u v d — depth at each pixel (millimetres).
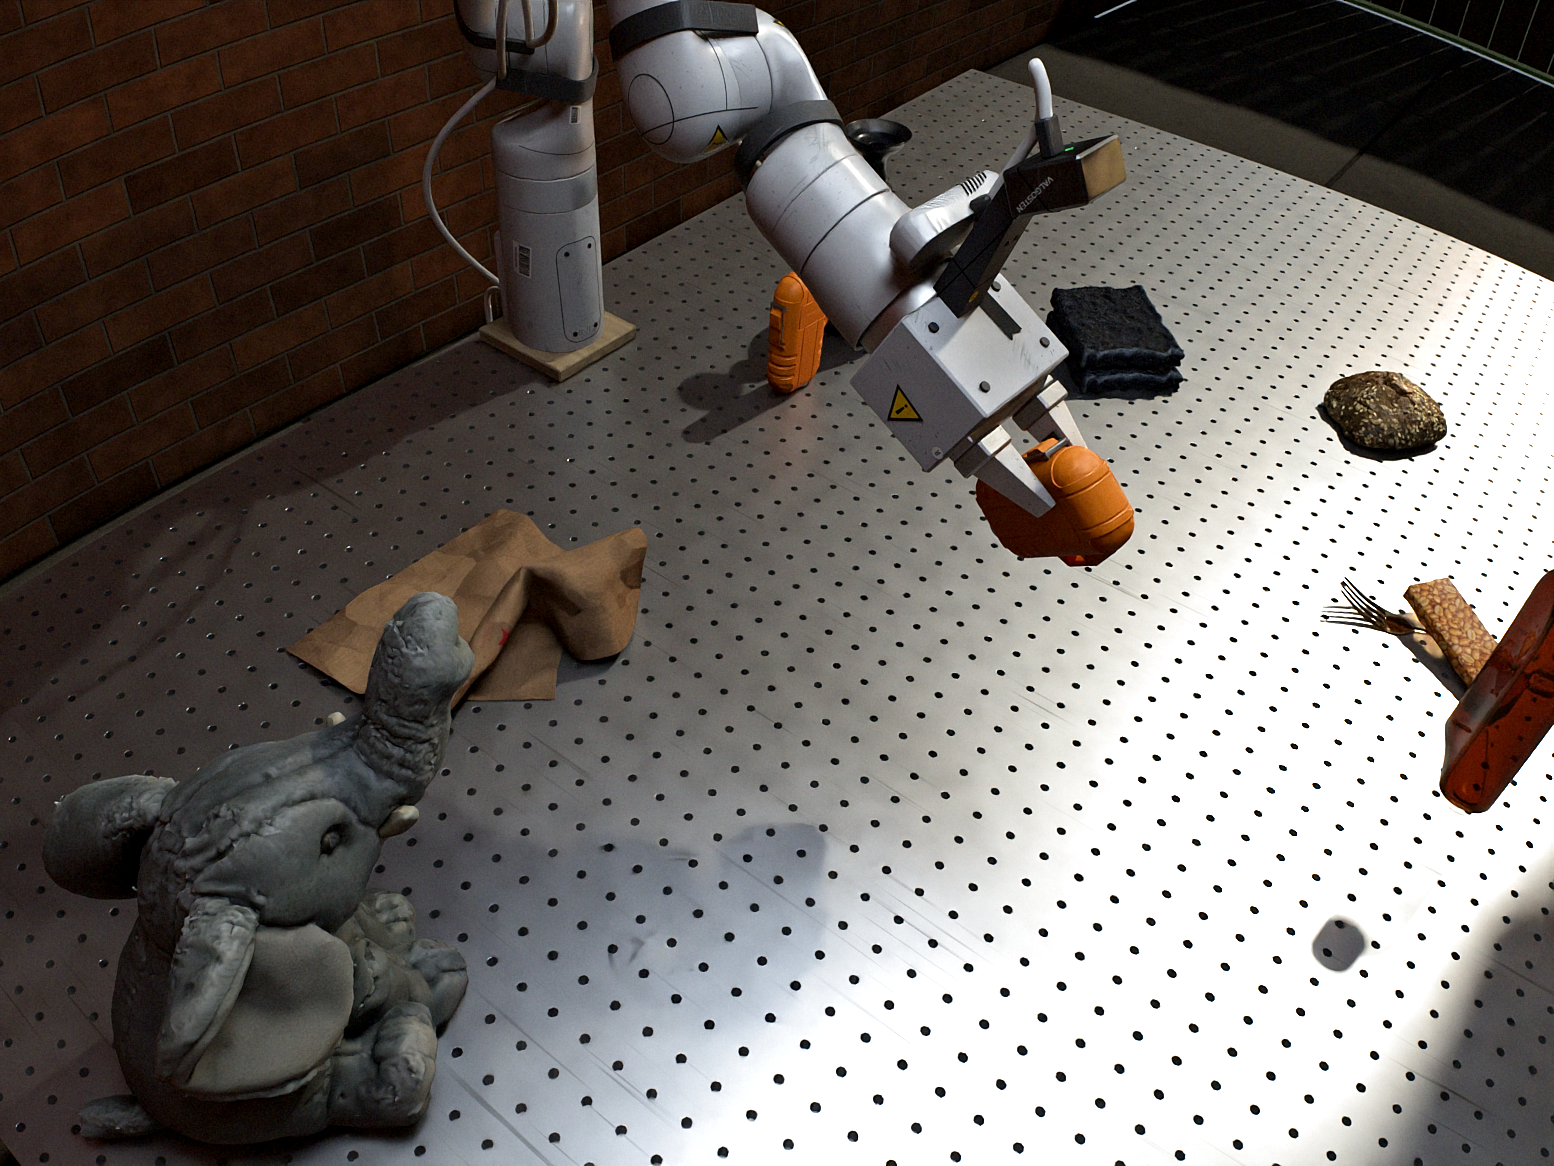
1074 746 823
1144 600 936
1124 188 1486
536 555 920
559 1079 634
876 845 753
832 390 1125
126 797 511
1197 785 805
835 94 3352
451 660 516
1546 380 1229
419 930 692
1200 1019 681
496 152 997
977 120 1614
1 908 677
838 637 886
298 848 501
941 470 1044
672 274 1265
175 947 507
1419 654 911
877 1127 626
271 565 905
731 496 1000
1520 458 1116
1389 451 1106
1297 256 1383
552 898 713
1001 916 722
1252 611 935
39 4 1554
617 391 1102
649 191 2904
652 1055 647
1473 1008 690
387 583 894
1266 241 1406
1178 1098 646
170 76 1807
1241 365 1199
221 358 2159
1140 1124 634
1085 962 704
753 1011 668
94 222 1827
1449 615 911
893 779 792
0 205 1672
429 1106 619
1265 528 1011
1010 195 557
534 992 669
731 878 729
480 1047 644
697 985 678
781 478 1023
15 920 673
